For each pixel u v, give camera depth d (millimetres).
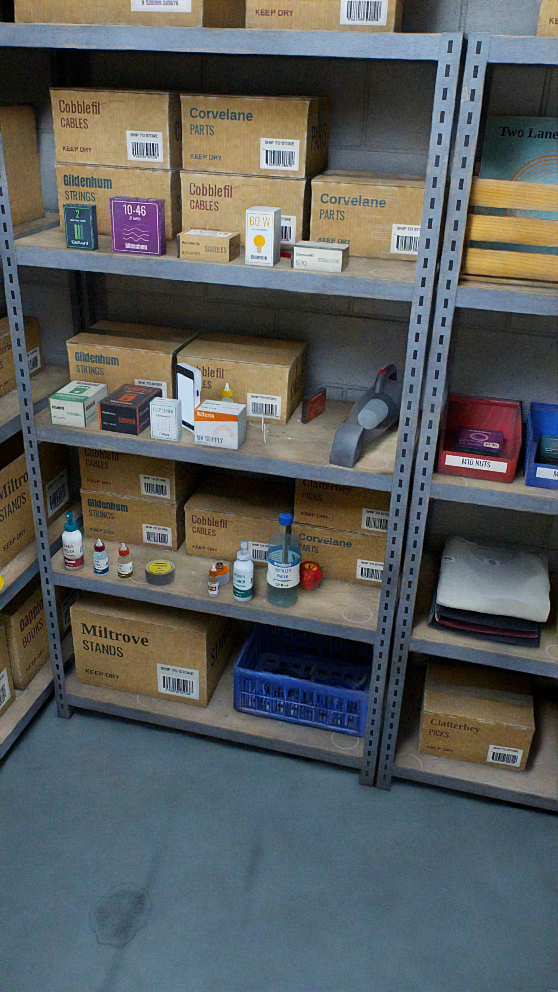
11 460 2219
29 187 2093
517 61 1431
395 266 1771
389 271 1723
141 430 2015
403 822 2192
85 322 2368
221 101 1776
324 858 2083
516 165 1797
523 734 2177
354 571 2230
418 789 2295
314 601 2161
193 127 1817
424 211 1579
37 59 2069
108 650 2402
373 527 2153
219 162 1836
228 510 2258
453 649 2021
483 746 2221
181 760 2362
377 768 2360
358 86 1910
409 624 2018
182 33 1549
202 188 1869
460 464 1837
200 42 1548
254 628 2489
